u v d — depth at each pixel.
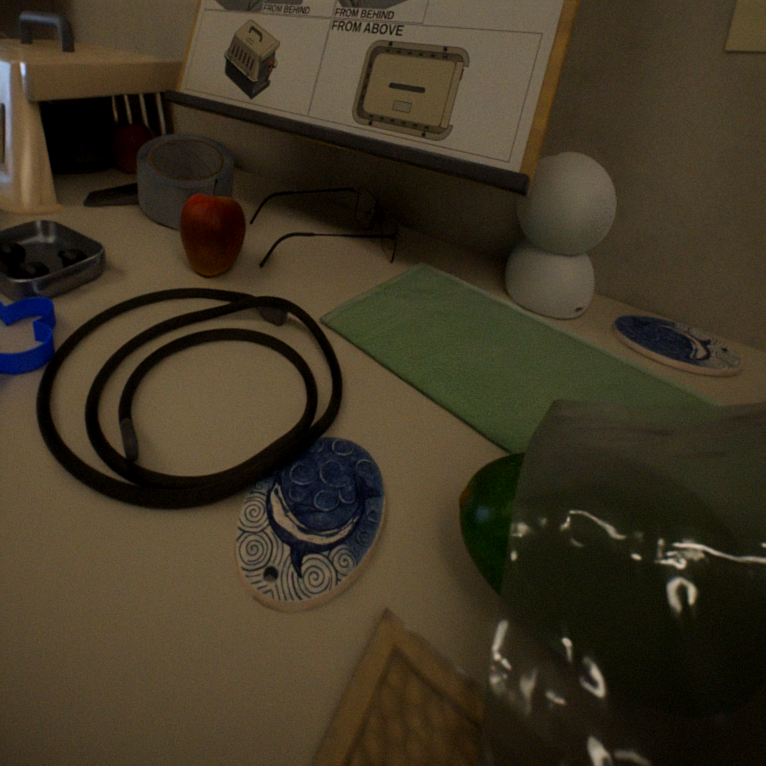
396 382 0.313
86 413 0.261
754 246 0.374
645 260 0.422
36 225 0.451
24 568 0.193
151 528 0.212
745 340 0.389
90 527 0.211
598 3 0.407
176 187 0.486
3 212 0.511
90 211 0.536
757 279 0.377
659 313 0.424
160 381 0.298
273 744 0.152
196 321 0.356
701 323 0.406
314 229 0.537
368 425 0.277
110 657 0.169
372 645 0.174
